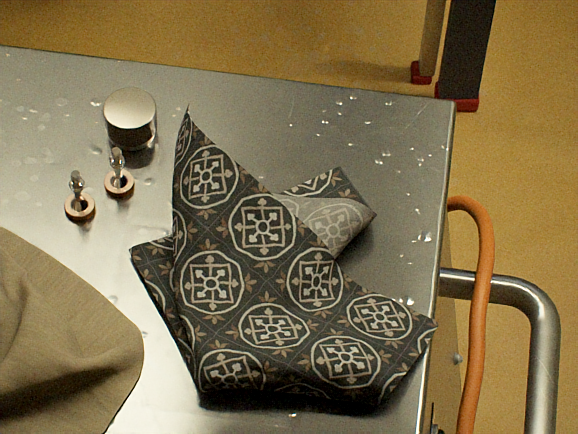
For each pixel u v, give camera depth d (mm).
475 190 2094
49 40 2208
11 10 2234
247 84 1084
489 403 1934
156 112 1044
